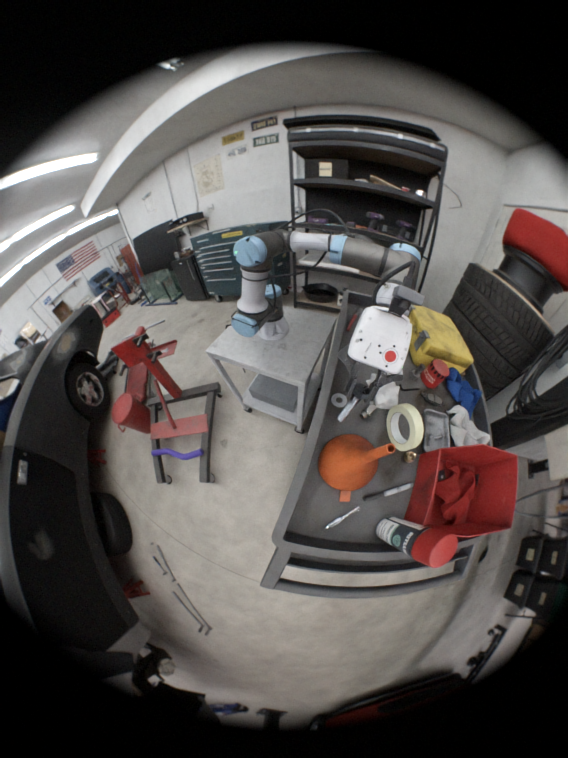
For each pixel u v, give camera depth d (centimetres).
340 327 50.2
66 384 62.4
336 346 45.7
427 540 11.4
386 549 19.3
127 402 91.5
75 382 73.9
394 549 18.7
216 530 77.4
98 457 94.7
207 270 163.0
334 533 26.1
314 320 71.7
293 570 61.2
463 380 45.4
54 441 34.4
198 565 57.8
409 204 63.1
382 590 12.0
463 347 39.6
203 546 68.6
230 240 122.1
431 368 40.8
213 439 114.2
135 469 95.7
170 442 111.6
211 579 51.5
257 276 33.1
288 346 63.2
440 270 109.8
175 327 193.5
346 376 47.7
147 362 83.0
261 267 30.7
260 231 109.5
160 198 82.9
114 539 40.2
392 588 11.8
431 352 41.7
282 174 70.4
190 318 201.3
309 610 36.5
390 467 33.4
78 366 80.1
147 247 159.6
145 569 41.6
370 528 25.7
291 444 111.9
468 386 41.9
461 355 37.5
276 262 146.0
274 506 89.1
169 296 225.7
